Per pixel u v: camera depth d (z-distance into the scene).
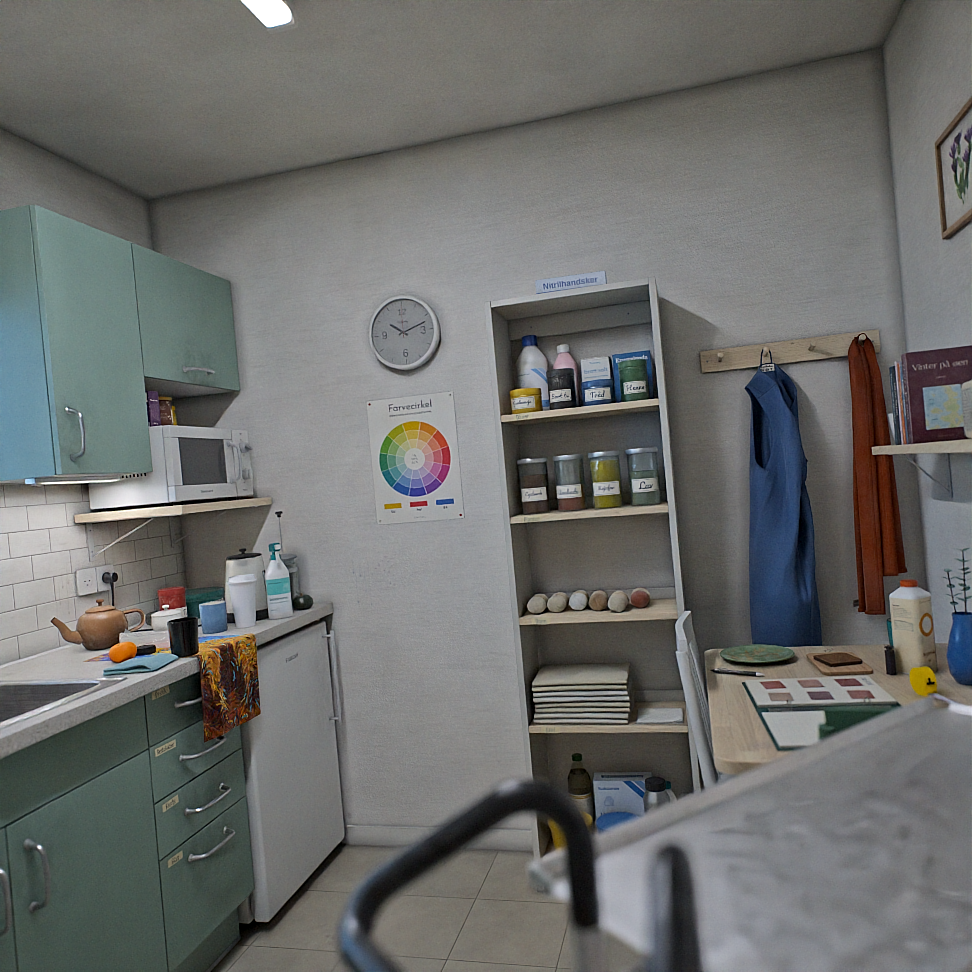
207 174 2.861
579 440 2.658
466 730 2.792
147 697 1.962
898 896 0.704
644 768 2.638
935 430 1.837
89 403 2.211
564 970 2.074
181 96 2.302
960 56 1.797
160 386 2.679
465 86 2.387
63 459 2.102
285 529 2.949
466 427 2.757
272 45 2.083
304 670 2.688
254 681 2.347
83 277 2.231
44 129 2.430
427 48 2.161
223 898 2.194
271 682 2.478
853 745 1.062
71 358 2.160
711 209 2.528
